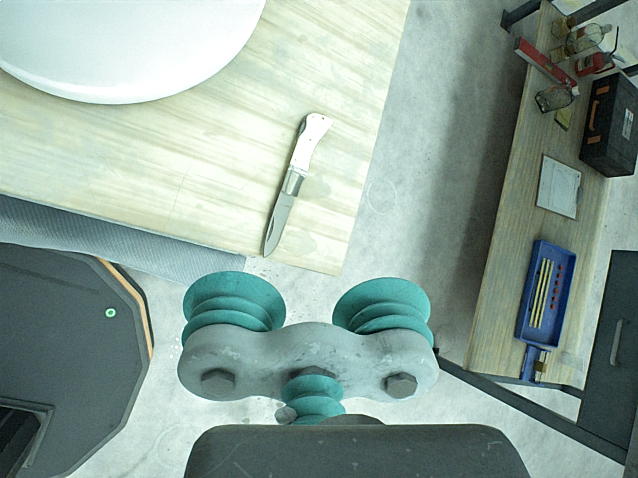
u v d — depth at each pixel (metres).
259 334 0.088
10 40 0.130
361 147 0.282
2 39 0.131
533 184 1.361
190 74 0.194
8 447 0.559
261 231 0.251
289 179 0.248
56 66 0.150
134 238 0.382
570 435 0.886
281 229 0.251
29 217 0.339
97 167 0.207
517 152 1.317
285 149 0.256
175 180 0.226
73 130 0.202
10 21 0.116
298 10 0.256
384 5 0.286
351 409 1.285
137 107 0.215
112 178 0.211
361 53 0.279
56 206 0.258
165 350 1.016
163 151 0.222
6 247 0.655
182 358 0.082
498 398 1.096
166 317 1.014
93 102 0.191
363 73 0.280
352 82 0.276
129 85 0.179
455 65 1.434
